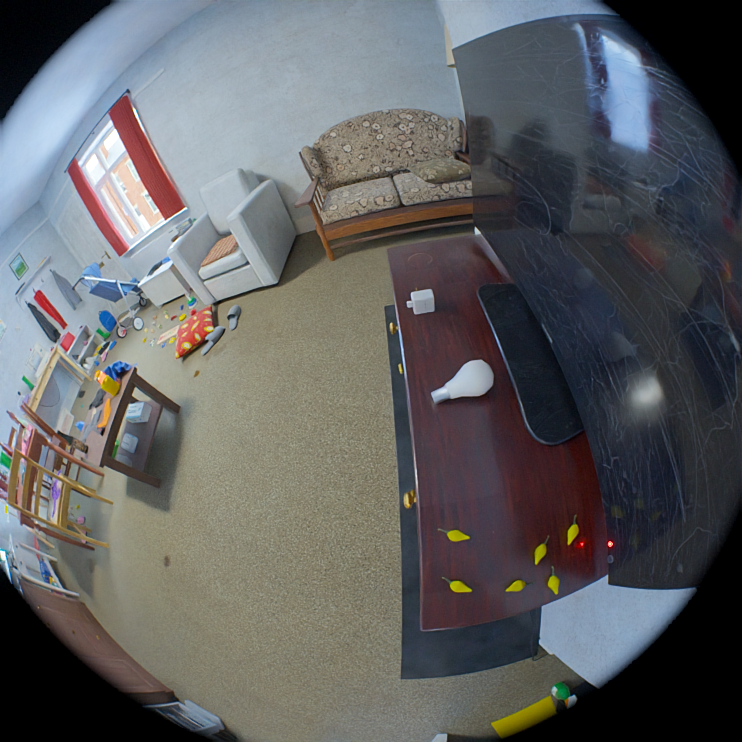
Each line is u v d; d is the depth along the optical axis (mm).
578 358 295
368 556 739
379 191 1608
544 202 293
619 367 199
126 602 538
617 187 135
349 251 2004
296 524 872
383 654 446
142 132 1306
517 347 425
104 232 2001
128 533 896
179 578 722
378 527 805
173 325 2167
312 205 1608
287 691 308
